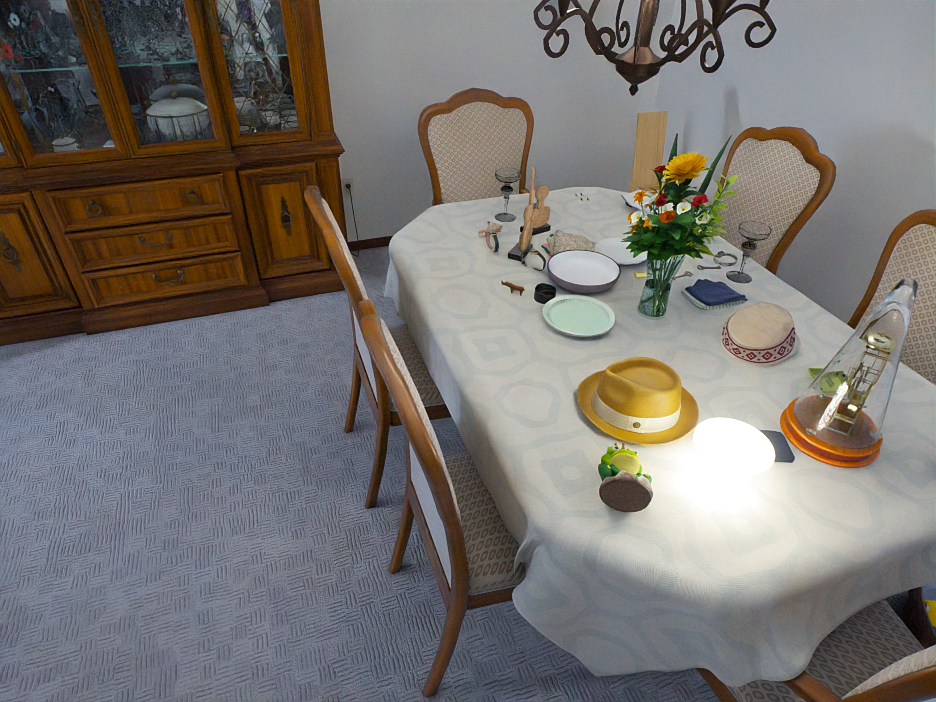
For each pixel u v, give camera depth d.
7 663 1.730
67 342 2.915
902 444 1.398
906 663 0.959
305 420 2.526
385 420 1.937
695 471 1.322
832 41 2.602
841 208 2.713
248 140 2.778
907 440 1.408
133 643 1.781
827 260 2.833
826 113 2.693
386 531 2.103
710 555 1.157
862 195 2.607
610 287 1.877
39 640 1.783
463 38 3.190
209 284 3.032
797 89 2.809
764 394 1.528
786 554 1.151
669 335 1.721
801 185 2.150
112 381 2.698
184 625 1.826
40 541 2.047
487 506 1.595
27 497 2.189
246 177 2.824
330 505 2.186
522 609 1.307
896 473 1.328
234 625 1.829
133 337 2.956
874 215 2.573
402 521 1.843
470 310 1.802
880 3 2.382
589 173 3.935
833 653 1.306
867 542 1.174
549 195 2.474
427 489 1.459
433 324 1.740
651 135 3.437
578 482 1.292
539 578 1.241
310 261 3.182
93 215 2.659
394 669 1.736
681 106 3.571
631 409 1.383
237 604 1.882
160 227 2.790
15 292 2.784
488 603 1.498
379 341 1.148
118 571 1.964
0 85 2.339
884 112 2.449
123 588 1.917
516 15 3.211
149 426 2.482
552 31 1.141
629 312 1.810
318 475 2.294
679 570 1.124
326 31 2.959
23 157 2.500
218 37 2.514
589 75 3.543
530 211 1.979
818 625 1.194
